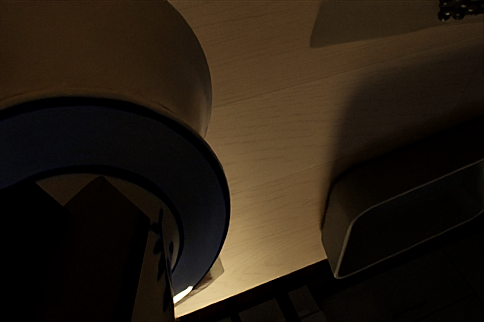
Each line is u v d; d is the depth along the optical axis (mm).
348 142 376
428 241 2942
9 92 76
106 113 72
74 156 72
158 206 78
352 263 474
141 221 53
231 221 390
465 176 497
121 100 73
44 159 71
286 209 412
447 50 341
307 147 358
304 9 261
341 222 402
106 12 95
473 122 427
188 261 90
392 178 391
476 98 409
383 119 372
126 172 75
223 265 440
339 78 315
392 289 2674
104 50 87
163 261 73
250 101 296
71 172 72
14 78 79
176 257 86
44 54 83
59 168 72
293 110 320
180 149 78
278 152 347
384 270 2813
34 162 71
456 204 506
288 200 403
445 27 322
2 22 90
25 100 69
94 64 83
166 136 76
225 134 309
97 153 73
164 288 69
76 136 71
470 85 389
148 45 96
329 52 293
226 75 273
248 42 262
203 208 85
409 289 2680
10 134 69
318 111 332
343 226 400
